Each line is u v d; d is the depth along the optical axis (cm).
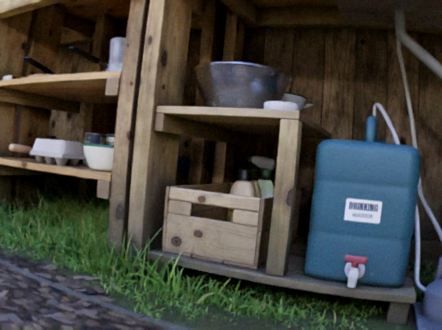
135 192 94.6
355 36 132.2
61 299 72.5
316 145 137.8
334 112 135.2
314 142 138.1
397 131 125.9
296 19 135.9
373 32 129.3
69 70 187.0
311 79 138.8
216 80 93.8
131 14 96.3
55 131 189.6
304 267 83.2
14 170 132.0
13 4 111.5
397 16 94.1
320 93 137.5
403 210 73.3
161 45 93.8
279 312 75.6
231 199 87.6
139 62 95.9
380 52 128.4
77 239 101.6
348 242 77.9
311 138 138.6
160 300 79.4
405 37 92.9
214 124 114.2
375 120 79.5
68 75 104.6
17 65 132.1
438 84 119.6
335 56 135.1
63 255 103.7
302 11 134.9
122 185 95.9
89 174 100.4
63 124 187.4
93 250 96.3
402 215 73.4
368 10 98.4
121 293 81.4
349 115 133.2
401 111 125.4
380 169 75.6
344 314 71.6
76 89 121.8
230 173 142.2
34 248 105.9
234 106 95.0
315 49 138.2
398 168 74.0
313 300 83.7
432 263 117.0
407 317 73.7
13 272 82.5
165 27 94.5
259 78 91.8
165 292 82.7
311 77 138.8
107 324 64.6
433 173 120.4
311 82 138.8
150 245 97.3
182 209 92.6
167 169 102.0
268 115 83.0
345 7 99.5
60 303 70.3
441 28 98.5
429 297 69.3
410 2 86.8
